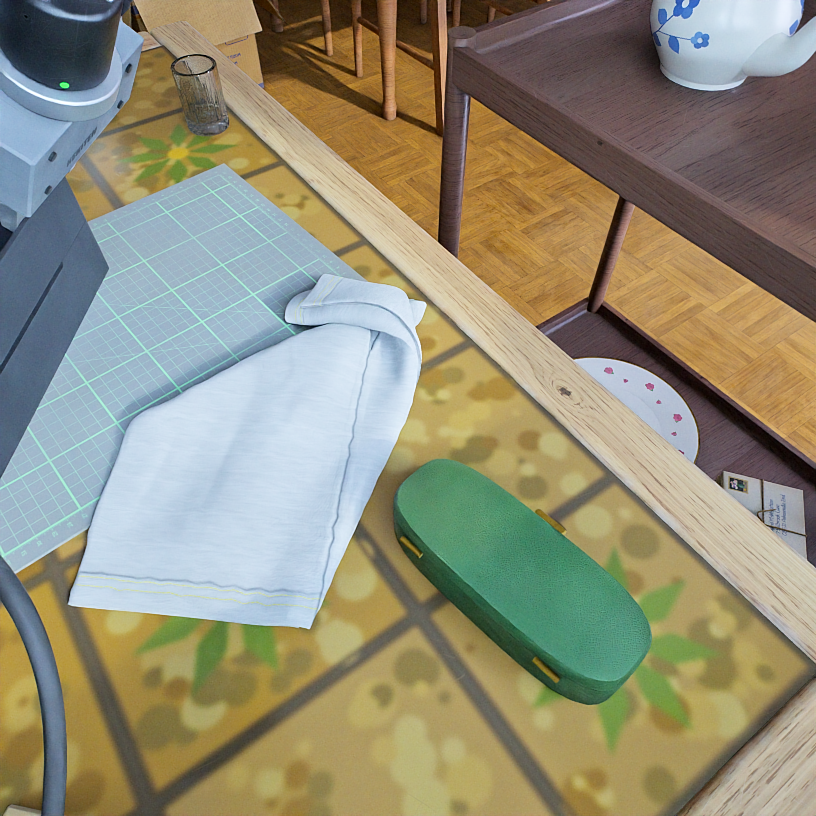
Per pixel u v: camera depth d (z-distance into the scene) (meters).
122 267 0.581
